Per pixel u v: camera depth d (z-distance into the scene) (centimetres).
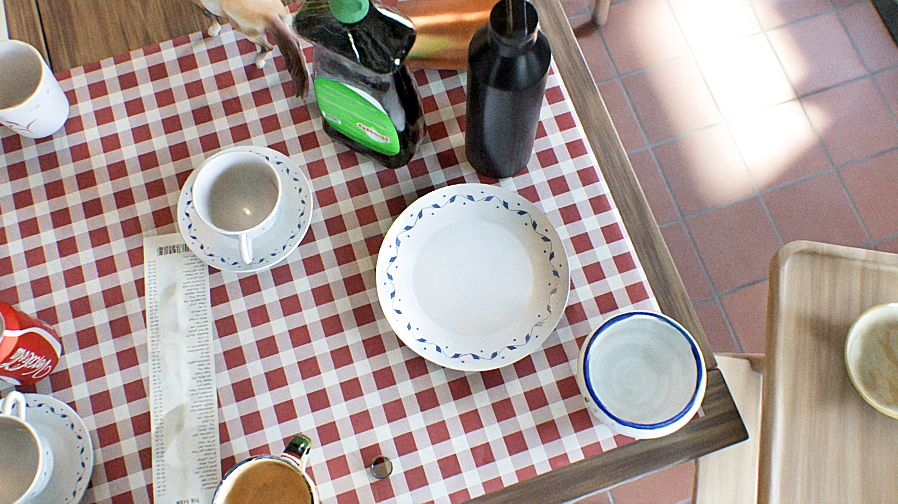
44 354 83.4
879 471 82.0
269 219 85.1
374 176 93.2
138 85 96.5
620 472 83.9
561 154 93.9
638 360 86.0
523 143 85.8
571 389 86.2
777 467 81.9
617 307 88.7
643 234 91.2
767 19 184.7
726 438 84.8
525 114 79.2
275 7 86.6
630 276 89.7
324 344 87.7
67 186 92.9
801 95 179.3
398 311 87.1
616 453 84.4
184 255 90.5
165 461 84.2
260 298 89.1
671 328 83.8
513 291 88.4
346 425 85.2
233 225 89.8
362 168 93.4
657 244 90.9
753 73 180.8
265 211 90.3
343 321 88.4
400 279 88.4
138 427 85.2
